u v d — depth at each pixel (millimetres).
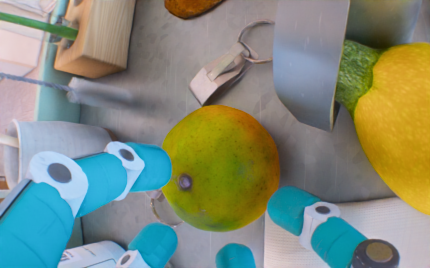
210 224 134
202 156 127
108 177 72
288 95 61
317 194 156
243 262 112
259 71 183
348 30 92
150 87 234
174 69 221
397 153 78
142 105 237
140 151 94
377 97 82
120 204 245
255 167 127
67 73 269
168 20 231
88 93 193
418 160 70
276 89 62
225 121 133
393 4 66
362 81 88
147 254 103
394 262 54
